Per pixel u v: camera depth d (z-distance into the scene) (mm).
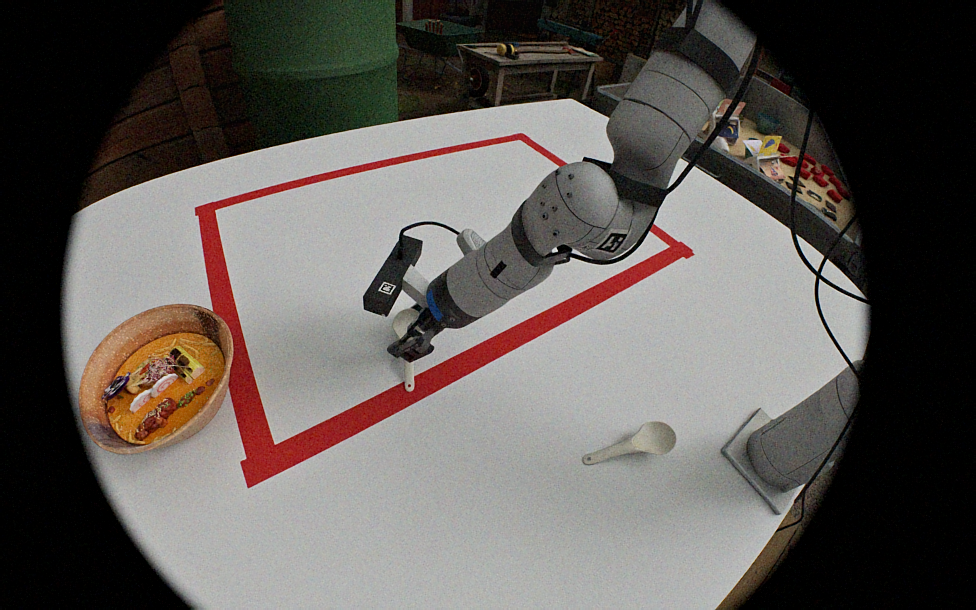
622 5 5015
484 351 545
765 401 523
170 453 401
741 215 901
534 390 508
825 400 343
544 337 572
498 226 756
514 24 6519
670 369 551
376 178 843
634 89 261
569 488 424
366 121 1167
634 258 726
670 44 235
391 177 850
